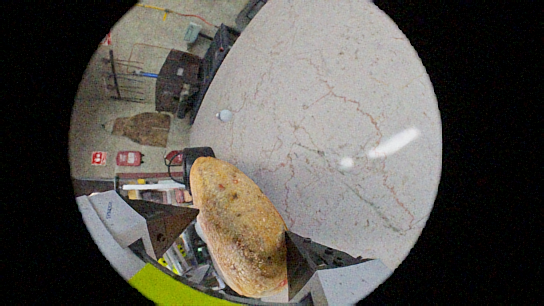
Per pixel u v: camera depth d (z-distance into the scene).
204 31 0.667
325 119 0.120
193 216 0.087
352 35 0.078
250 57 0.238
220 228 0.079
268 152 0.189
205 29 0.653
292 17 0.140
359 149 0.091
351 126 0.098
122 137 0.831
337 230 0.097
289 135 0.159
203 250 2.835
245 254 0.063
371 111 0.081
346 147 0.102
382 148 0.073
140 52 0.568
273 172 0.179
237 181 0.124
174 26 0.523
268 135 0.190
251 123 0.225
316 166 0.128
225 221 0.084
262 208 0.102
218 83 0.385
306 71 0.135
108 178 0.652
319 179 0.124
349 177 0.098
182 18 0.490
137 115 0.999
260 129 0.205
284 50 0.162
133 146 0.902
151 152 1.029
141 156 0.938
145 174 0.909
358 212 0.084
